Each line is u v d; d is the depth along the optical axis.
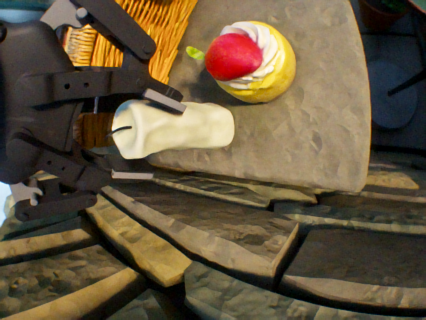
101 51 0.143
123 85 0.079
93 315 0.071
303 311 0.059
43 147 0.058
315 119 0.136
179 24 0.190
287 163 0.159
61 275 0.078
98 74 0.062
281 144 0.160
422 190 0.139
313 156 0.142
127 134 0.126
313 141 0.140
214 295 0.081
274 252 0.104
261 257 0.099
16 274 0.059
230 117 0.179
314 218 0.146
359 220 0.120
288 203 0.191
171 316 0.076
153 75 0.215
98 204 0.205
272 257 0.099
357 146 0.114
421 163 0.261
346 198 0.184
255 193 0.216
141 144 0.109
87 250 0.118
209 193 0.226
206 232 0.126
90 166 0.088
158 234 0.156
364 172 0.114
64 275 0.079
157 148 0.127
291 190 0.212
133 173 0.117
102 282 0.086
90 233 0.155
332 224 0.133
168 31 0.188
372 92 0.486
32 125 0.053
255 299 0.075
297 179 0.156
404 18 0.294
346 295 0.057
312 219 0.146
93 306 0.074
